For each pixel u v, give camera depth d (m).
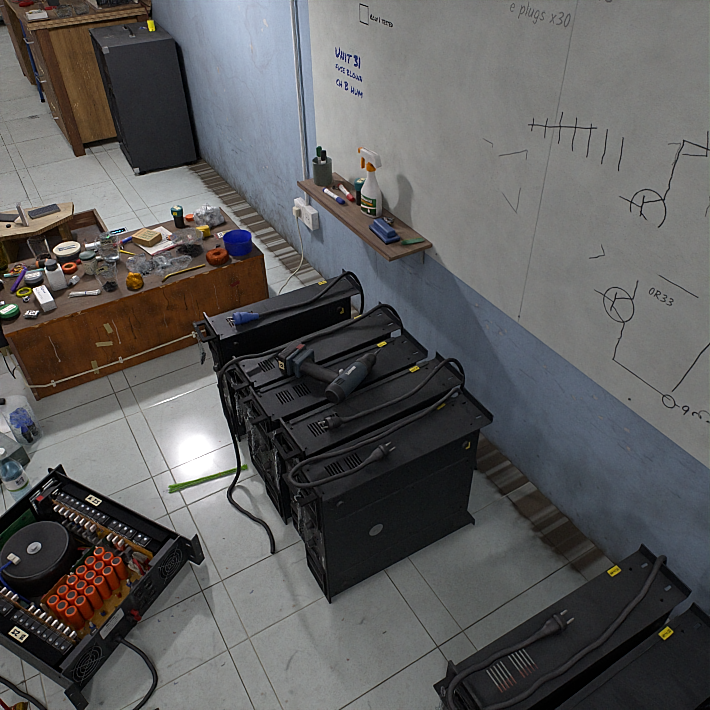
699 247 1.308
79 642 1.771
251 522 2.072
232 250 2.661
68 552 1.887
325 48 2.343
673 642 1.269
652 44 1.244
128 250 2.733
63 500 2.004
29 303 2.447
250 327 2.076
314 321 2.187
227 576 1.927
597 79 1.380
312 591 1.884
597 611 1.321
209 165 4.195
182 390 2.556
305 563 1.955
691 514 1.592
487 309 2.043
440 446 1.672
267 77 2.900
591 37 1.357
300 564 1.953
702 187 1.257
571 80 1.440
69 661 1.620
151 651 1.758
